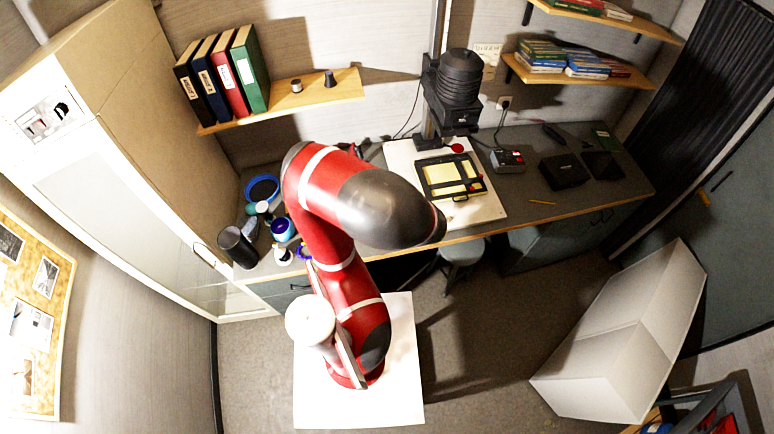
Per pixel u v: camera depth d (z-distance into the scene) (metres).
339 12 0.928
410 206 0.365
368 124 1.431
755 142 0.815
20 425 0.308
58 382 0.509
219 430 1.440
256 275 1.139
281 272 1.150
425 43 1.116
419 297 2.022
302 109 1.001
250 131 1.275
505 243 1.953
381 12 0.964
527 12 1.027
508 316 1.945
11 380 0.333
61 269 0.667
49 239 0.630
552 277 2.094
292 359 1.777
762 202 0.831
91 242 0.788
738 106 0.805
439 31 0.976
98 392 0.690
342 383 0.901
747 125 0.811
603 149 1.582
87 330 0.743
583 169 1.389
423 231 0.408
